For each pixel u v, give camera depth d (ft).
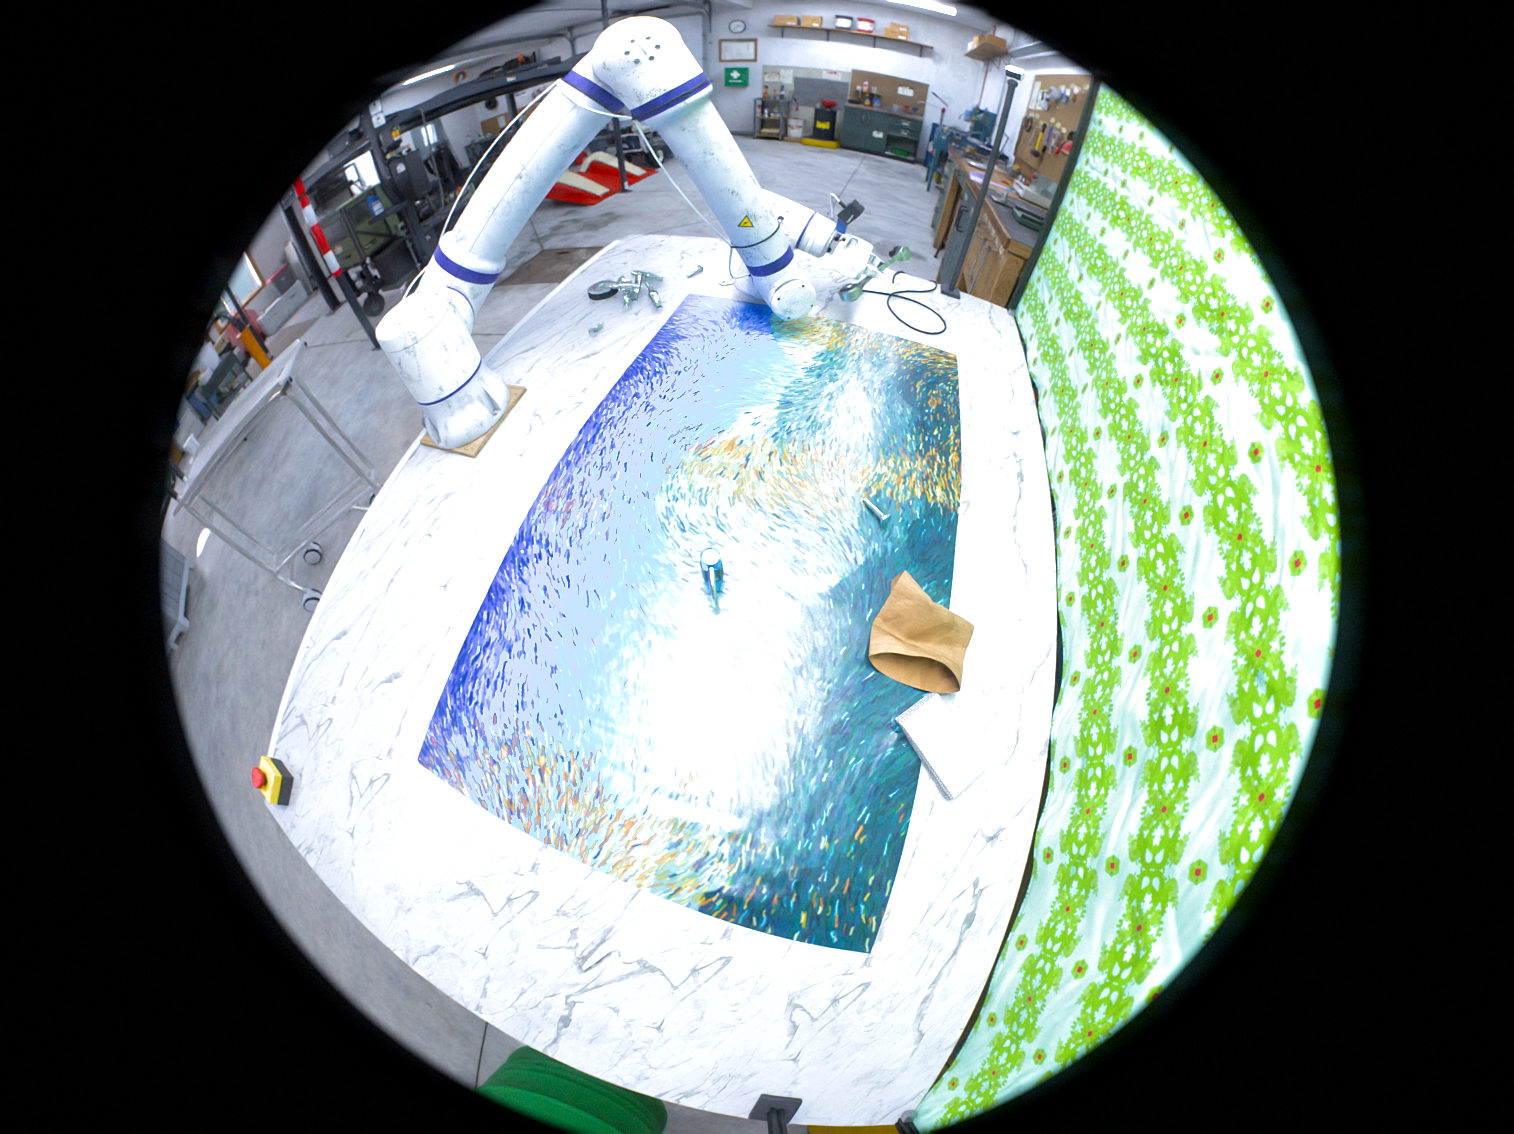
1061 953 0.866
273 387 2.105
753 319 2.922
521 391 2.534
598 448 2.331
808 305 2.553
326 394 6.617
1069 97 3.131
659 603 1.926
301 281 10.796
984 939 1.222
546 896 1.320
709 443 2.346
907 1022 1.050
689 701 1.735
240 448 6.183
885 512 2.164
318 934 2.058
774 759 1.634
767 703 1.737
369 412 6.090
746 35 10.967
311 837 1.196
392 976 2.152
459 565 1.992
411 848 1.321
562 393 2.558
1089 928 0.831
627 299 2.982
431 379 1.876
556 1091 1.419
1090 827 1.120
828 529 2.111
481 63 10.922
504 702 1.691
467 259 1.783
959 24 7.088
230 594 4.202
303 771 1.368
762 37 10.994
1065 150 3.374
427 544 2.046
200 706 3.044
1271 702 0.505
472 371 2.089
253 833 2.430
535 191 1.651
